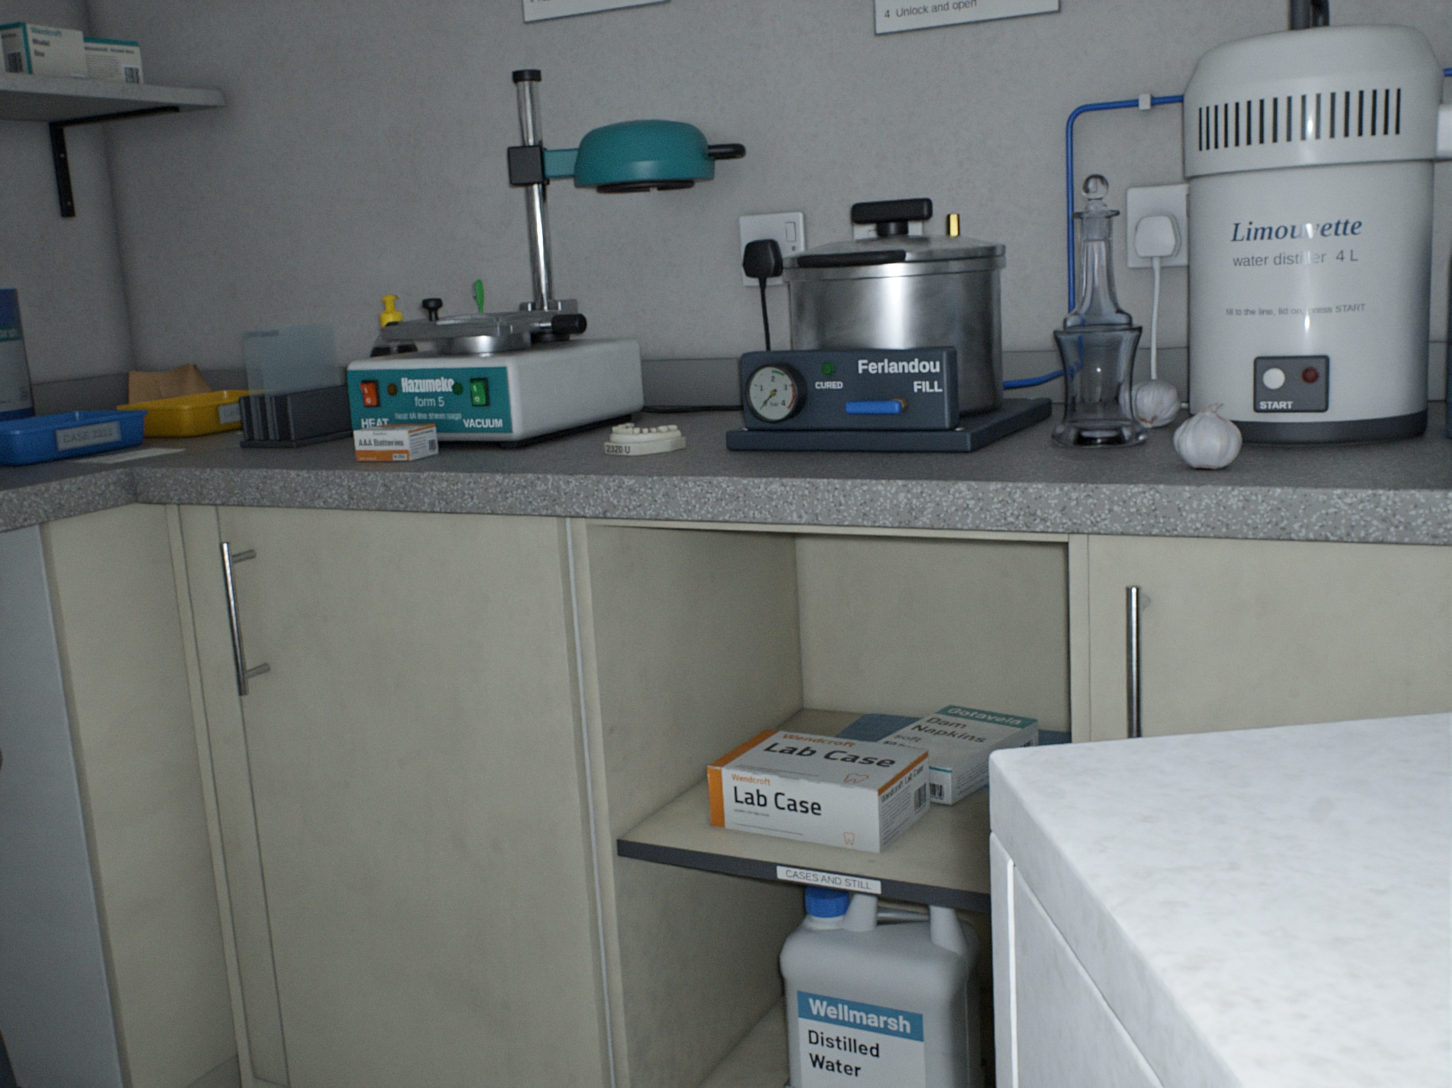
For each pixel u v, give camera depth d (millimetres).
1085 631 1246
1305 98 1216
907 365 1371
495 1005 1605
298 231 2176
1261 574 1152
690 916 1673
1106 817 420
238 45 2159
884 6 1714
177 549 1690
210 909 1821
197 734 1735
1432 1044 296
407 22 2019
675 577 1615
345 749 1632
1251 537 1112
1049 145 1663
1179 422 1483
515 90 1963
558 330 1647
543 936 1555
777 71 1792
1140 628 1163
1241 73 1246
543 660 1485
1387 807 415
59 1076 1784
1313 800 423
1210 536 1125
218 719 1714
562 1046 1573
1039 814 427
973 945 1529
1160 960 337
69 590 1626
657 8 1847
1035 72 1655
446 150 2030
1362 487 1073
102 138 2313
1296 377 1258
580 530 1458
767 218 1827
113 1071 1734
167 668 1749
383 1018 1687
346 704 1618
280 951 1743
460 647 1530
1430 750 457
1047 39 1642
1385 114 1213
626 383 1764
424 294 2095
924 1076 1482
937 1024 1470
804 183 1804
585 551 1460
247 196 2207
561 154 1756
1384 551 1109
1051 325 1702
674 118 1866
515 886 1559
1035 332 1712
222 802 1738
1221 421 1180
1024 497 1185
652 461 1432
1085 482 1165
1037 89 1657
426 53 2014
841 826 1467
